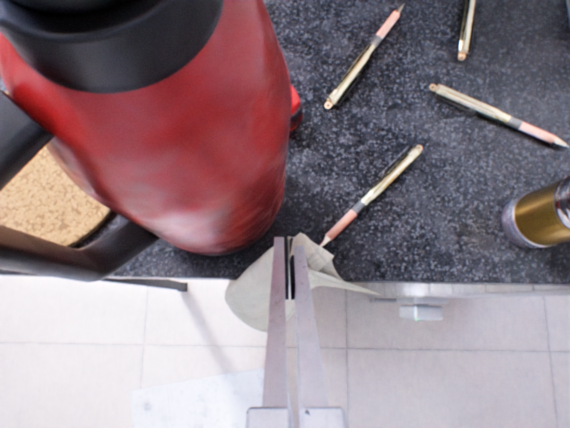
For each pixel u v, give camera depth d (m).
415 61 0.378
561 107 0.370
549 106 0.370
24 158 0.125
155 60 0.111
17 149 0.122
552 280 0.339
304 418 0.130
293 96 0.328
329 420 0.130
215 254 0.328
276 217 0.348
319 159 0.359
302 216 0.349
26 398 1.161
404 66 0.377
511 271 0.341
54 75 0.114
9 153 0.121
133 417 1.141
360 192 0.353
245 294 0.321
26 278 1.227
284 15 0.387
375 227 0.347
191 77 0.122
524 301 1.223
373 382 1.175
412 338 1.200
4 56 0.126
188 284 1.227
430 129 0.365
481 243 0.345
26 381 1.170
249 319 0.429
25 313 1.207
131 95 0.118
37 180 0.344
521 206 0.322
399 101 0.370
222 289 1.224
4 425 1.147
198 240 0.241
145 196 0.157
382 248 0.344
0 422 1.148
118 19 0.097
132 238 0.263
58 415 1.153
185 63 0.119
